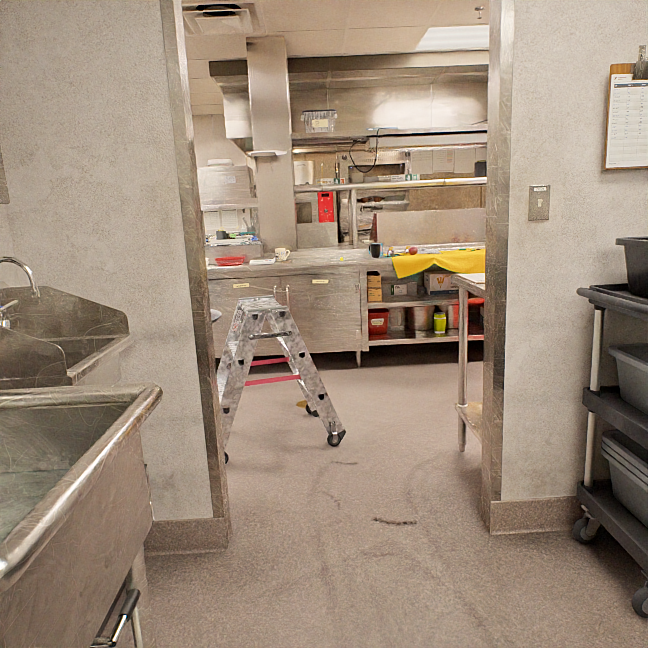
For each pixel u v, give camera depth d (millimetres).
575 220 1712
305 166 6178
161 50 1565
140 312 1731
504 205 1690
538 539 1892
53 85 1576
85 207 1654
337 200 7028
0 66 1560
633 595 1512
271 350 3963
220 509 1890
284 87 4032
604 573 1704
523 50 1596
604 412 1639
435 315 4102
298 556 1862
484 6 3572
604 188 1693
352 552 1870
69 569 682
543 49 1597
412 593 1656
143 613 1026
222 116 6853
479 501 2154
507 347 1797
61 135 1606
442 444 2688
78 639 696
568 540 1879
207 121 6860
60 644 650
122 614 843
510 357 1805
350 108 5264
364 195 6928
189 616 1605
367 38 4121
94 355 1391
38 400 977
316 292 3879
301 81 4884
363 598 1645
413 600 1627
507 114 1631
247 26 3703
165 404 1802
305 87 5127
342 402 3350
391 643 1469
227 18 3482
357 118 5286
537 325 1784
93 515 761
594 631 1477
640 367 1529
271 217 4238
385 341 3981
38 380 1218
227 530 1939
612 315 1785
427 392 3457
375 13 3608
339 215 7169
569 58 1605
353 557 1842
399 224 4371
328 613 1590
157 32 1554
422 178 7098
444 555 1830
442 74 4875
